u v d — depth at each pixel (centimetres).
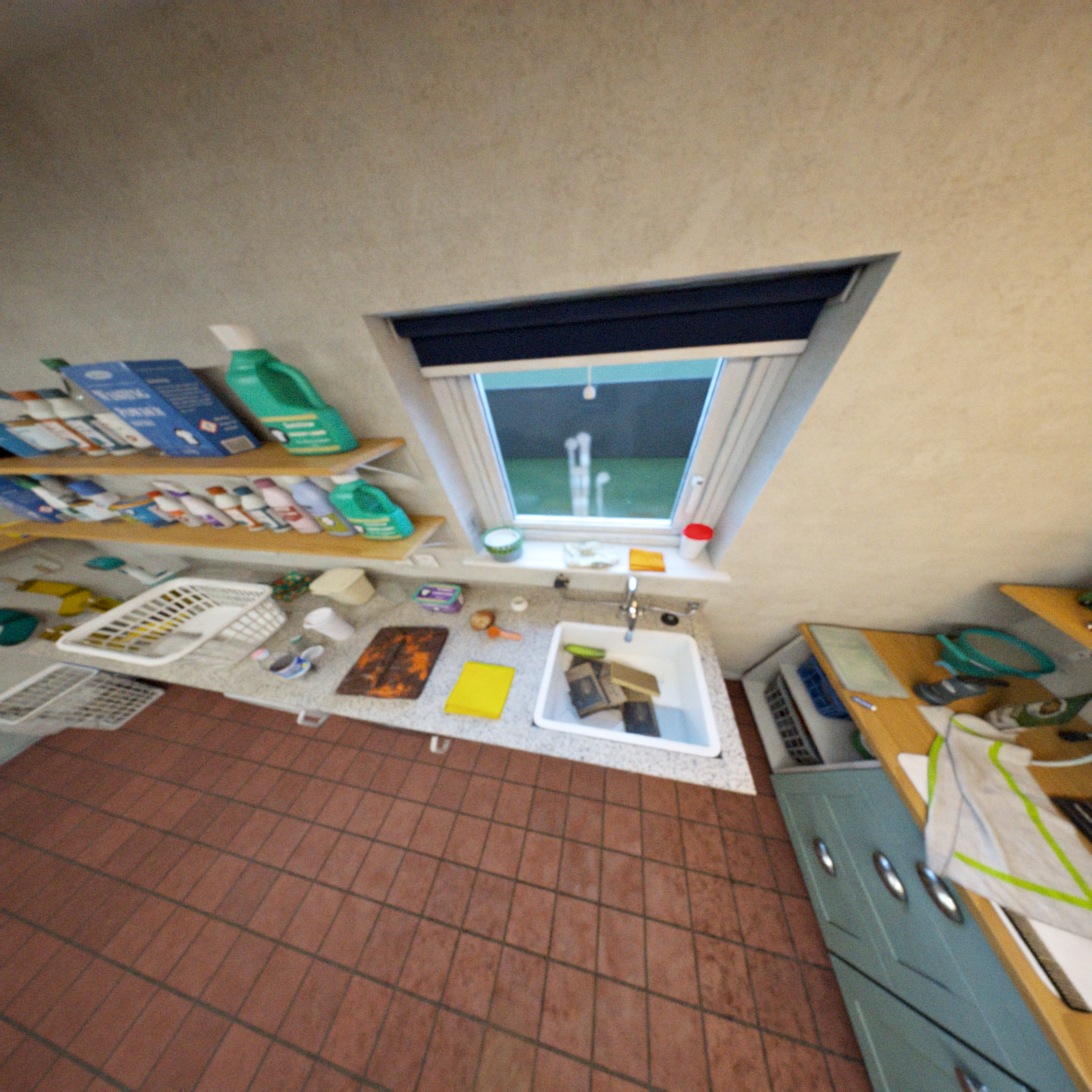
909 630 100.9
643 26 29.0
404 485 85.5
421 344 63.3
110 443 72.3
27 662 151.7
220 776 138.8
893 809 69.7
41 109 39.8
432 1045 81.1
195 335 60.8
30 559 149.4
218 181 42.4
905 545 73.1
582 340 57.9
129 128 39.8
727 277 45.3
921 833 63.5
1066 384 44.7
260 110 36.8
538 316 53.6
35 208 48.4
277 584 123.7
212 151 40.2
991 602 83.8
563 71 31.5
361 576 118.5
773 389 62.0
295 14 31.5
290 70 34.2
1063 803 61.0
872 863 74.4
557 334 57.8
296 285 50.9
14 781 142.9
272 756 144.6
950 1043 55.8
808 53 28.7
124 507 91.0
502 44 30.9
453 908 101.0
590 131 34.2
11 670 147.7
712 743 72.7
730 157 34.0
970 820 60.9
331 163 39.3
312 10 31.2
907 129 30.9
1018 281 37.7
